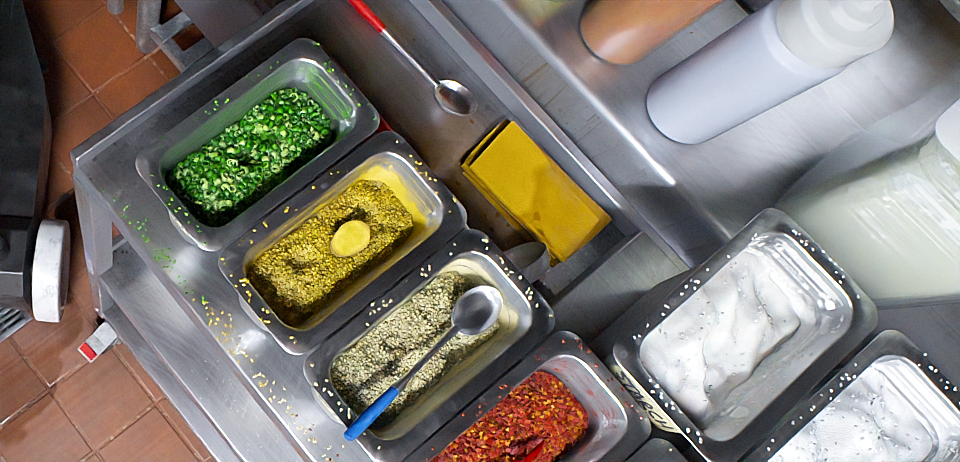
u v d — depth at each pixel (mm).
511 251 567
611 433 462
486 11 594
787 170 555
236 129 508
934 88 602
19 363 1327
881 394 463
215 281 565
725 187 551
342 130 504
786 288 479
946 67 606
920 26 613
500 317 491
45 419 1309
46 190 1394
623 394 457
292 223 488
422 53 610
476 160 569
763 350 474
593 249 581
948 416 446
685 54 572
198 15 1097
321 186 477
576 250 564
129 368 1334
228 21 1033
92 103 1432
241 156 512
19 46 1265
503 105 602
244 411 875
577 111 582
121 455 1301
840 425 453
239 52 600
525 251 561
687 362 461
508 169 568
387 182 508
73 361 1332
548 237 559
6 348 1332
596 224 567
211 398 876
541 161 568
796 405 467
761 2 592
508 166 569
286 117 510
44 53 1449
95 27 1464
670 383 459
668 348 463
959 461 439
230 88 488
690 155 555
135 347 1148
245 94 490
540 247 546
